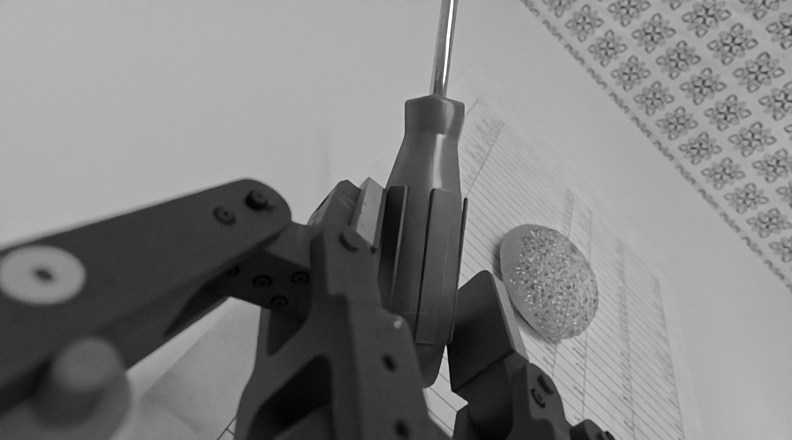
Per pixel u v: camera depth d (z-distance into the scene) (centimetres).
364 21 32.4
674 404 28.3
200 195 5.9
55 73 15.1
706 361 35.5
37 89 14.4
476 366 10.4
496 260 25.1
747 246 73.8
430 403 16.8
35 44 15.2
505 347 9.9
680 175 73.2
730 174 70.7
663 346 32.1
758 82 63.4
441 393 17.4
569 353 24.3
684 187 69.6
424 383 10.9
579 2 70.1
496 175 31.2
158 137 16.2
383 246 11.5
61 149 13.8
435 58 13.0
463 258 23.3
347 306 5.6
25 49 14.9
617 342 28.3
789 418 39.7
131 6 19.1
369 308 5.9
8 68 14.2
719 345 39.3
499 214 28.3
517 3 71.2
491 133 34.9
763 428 34.8
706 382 33.2
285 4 27.0
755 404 36.6
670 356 31.9
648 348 30.5
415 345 10.8
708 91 66.9
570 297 21.8
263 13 25.0
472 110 35.1
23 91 14.1
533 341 23.0
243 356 13.6
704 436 28.3
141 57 17.8
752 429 33.4
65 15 16.7
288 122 21.1
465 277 22.5
